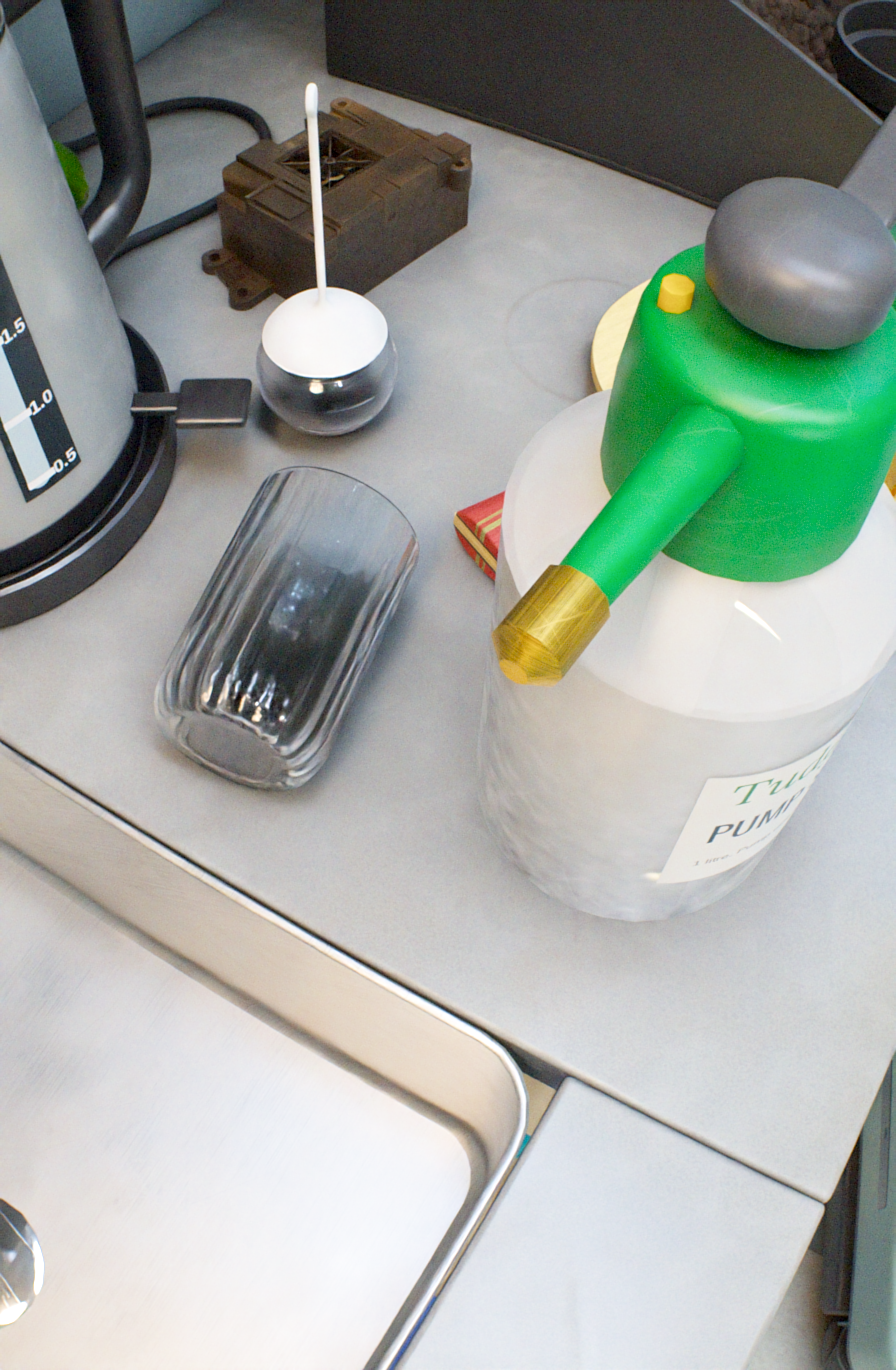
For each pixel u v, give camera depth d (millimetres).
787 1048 393
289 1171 520
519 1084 386
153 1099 534
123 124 466
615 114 597
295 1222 508
